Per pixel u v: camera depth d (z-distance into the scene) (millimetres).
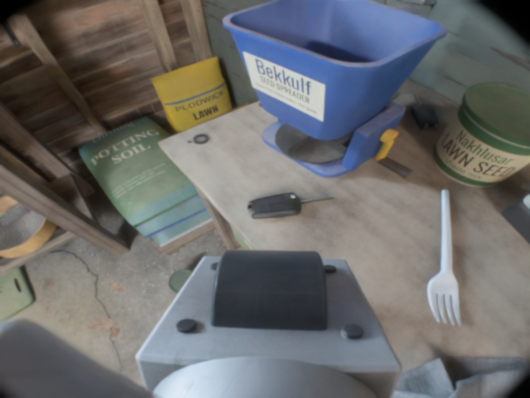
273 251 103
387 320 305
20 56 854
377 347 74
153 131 1094
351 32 327
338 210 385
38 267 1193
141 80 1207
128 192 944
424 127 454
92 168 1048
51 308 1090
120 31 982
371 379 67
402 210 380
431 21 257
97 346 1005
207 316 90
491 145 315
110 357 982
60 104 1092
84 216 944
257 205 377
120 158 1011
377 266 339
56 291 1129
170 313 92
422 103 500
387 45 309
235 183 419
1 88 904
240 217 386
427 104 498
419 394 246
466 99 322
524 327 285
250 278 89
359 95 252
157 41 1028
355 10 304
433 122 450
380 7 282
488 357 271
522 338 278
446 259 326
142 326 1043
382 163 397
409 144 445
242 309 84
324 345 76
